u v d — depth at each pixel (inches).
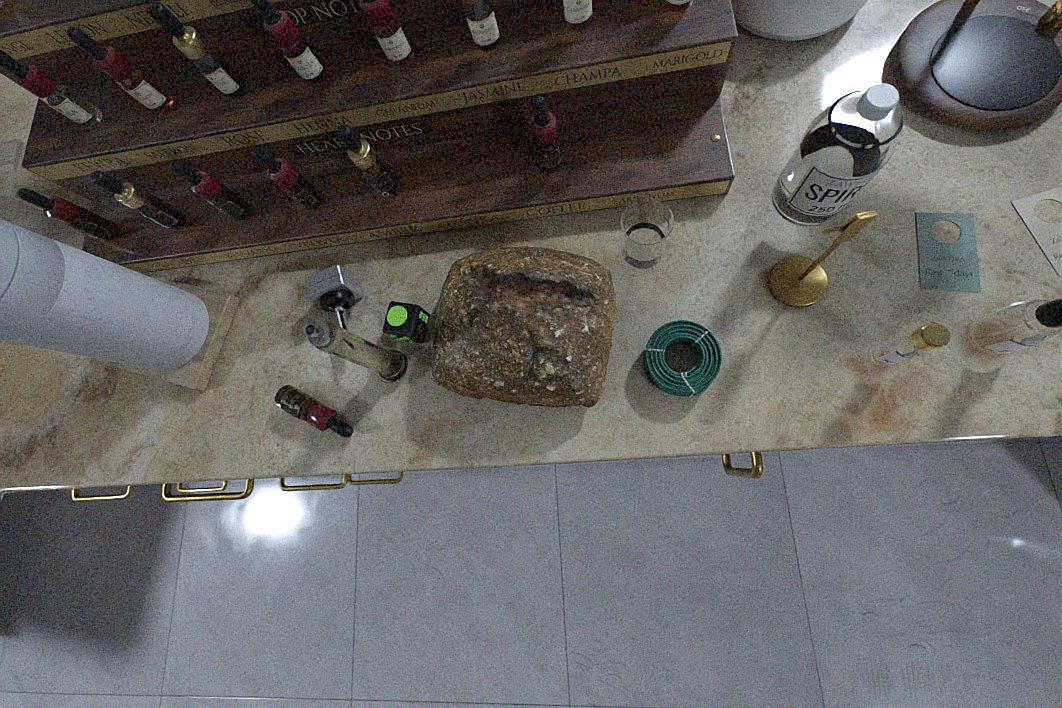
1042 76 16.45
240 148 19.43
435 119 18.43
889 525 45.30
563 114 18.53
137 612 56.65
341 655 51.34
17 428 21.53
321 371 19.50
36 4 17.83
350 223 19.59
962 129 17.26
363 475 55.79
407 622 50.96
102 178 17.90
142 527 59.23
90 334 16.11
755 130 18.68
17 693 56.86
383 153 20.16
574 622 48.12
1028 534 43.26
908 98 17.58
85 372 21.63
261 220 20.45
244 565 55.71
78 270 15.42
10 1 18.18
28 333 14.79
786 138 18.38
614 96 17.72
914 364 15.68
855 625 43.89
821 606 44.71
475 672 48.61
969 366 15.38
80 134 19.73
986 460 45.18
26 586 60.09
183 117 18.93
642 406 16.92
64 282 14.93
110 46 18.53
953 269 16.14
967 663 41.82
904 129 17.64
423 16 17.97
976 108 16.65
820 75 18.76
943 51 17.30
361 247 20.61
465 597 50.54
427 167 19.58
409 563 52.43
